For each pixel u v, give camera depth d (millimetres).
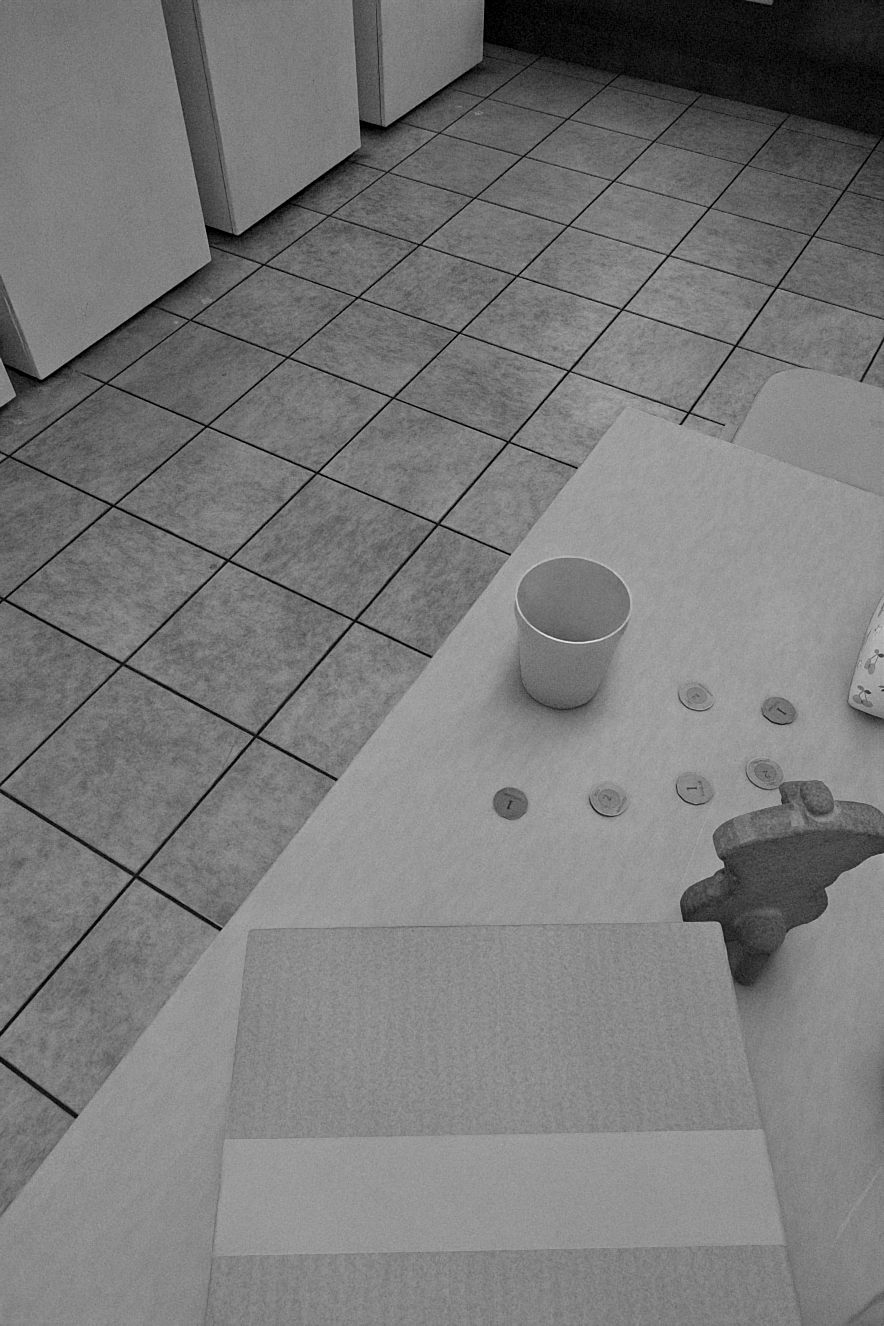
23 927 1535
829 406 1365
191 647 1887
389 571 2013
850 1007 609
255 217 2817
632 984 467
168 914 1549
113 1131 564
